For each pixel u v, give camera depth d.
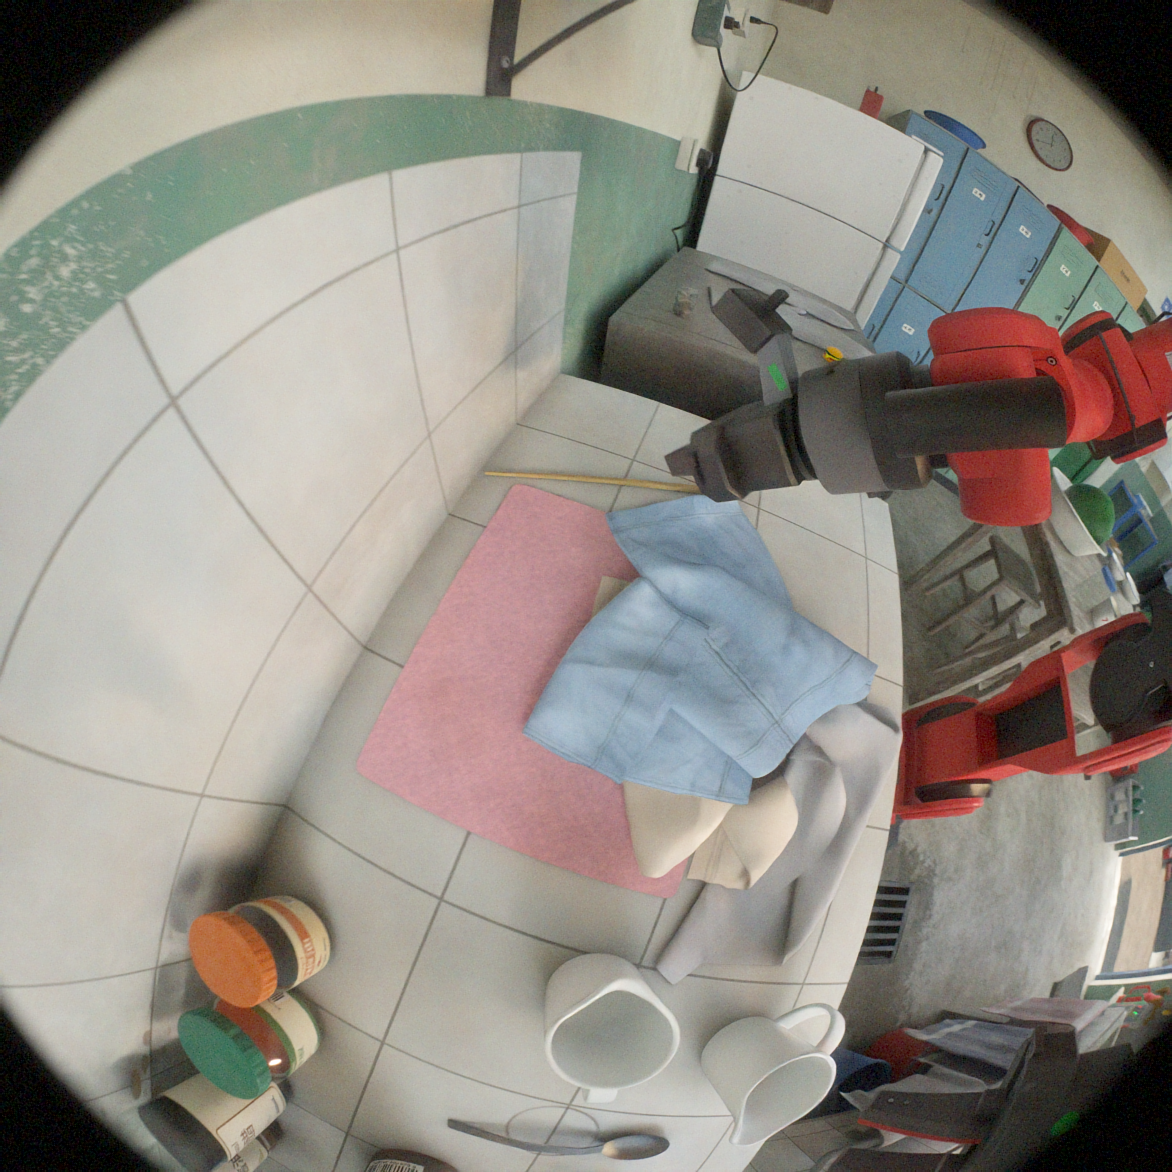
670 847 0.245
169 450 0.099
